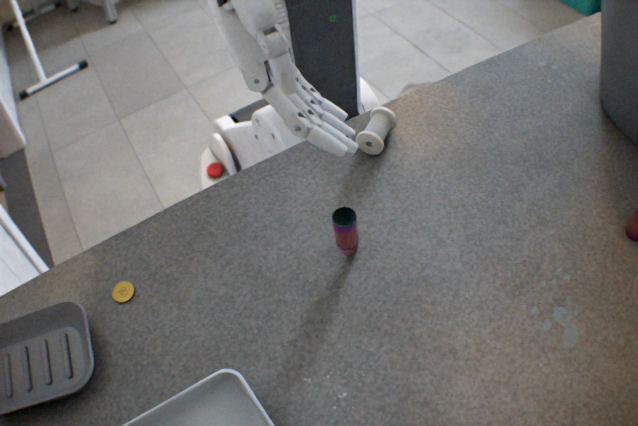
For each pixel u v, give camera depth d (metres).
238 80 2.102
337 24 0.790
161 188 1.775
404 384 0.399
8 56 2.445
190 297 0.458
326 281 0.460
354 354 0.417
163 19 2.465
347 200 0.512
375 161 0.540
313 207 0.509
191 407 0.393
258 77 0.374
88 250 0.495
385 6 2.387
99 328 0.443
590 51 0.644
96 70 2.249
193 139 1.909
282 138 0.902
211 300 0.455
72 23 2.561
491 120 0.568
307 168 0.540
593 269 0.446
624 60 0.480
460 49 2.150
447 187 0.514
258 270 0.471
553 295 0.434
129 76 2.190
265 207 0.513
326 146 0.389
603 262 0.449
